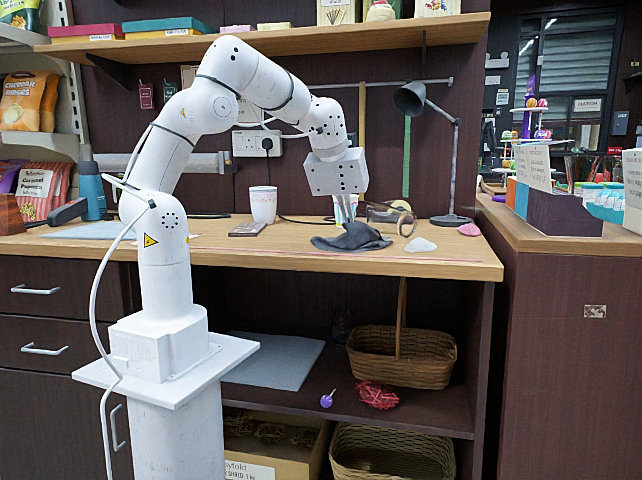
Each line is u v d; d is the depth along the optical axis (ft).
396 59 4.467
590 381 2.918
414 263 2.931
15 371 4.041
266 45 4.238
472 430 3.253
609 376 2.884
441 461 4.476
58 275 3.704
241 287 5.342
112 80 5.258
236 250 3.301
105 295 3.634
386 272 2.989
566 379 2.952
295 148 4.903
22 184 5.275
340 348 4.587
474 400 3.253
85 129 5.419
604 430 2.963
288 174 4.984
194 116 2.297
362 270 3.027
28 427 4.147
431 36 3.978
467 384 3.734
